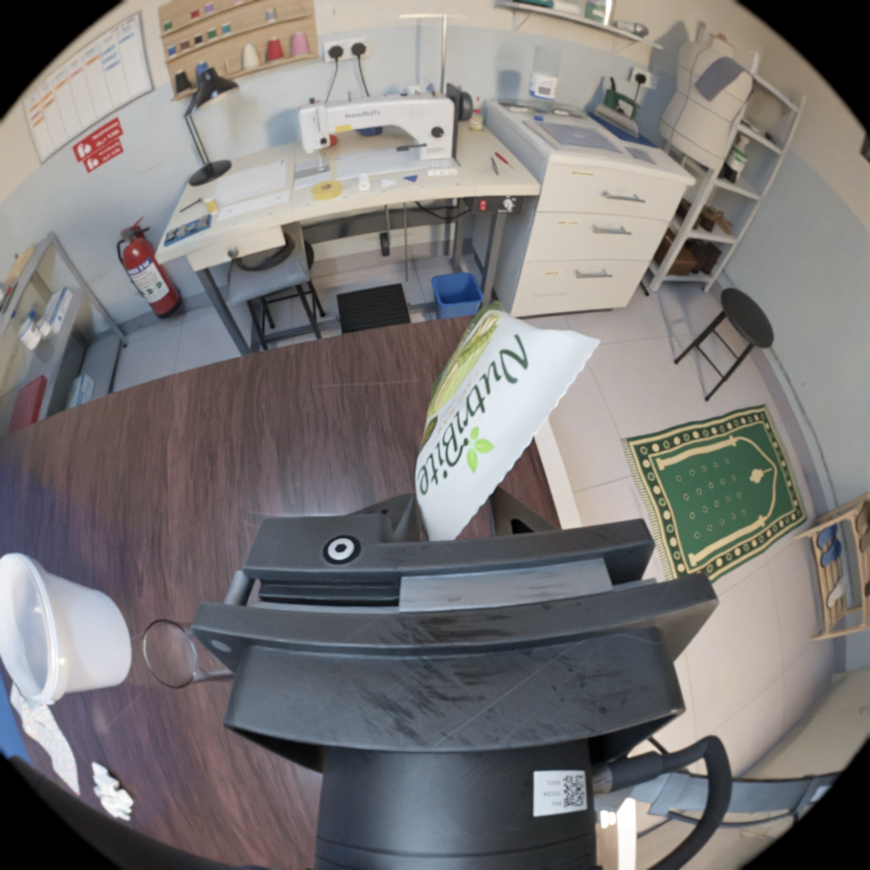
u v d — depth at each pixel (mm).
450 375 190
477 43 851
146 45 443
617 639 58
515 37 824
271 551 80
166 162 970
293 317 1677
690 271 1723
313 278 1784
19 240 797
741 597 1169
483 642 59
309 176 945
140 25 327
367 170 950
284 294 1740
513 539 77
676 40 677
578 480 1386
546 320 1696
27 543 438
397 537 95
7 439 527
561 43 835
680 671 1067
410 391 584
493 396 113
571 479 1387
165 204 1137
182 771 322
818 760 379
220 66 697
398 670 59
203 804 298
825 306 1053
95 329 1521
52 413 1215
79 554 449
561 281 1413
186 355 1594
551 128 941
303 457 537
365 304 1576
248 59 686
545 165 932
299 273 1122
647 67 878
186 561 466
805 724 748
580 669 54
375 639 61
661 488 1370
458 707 52
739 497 1351
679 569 1234
